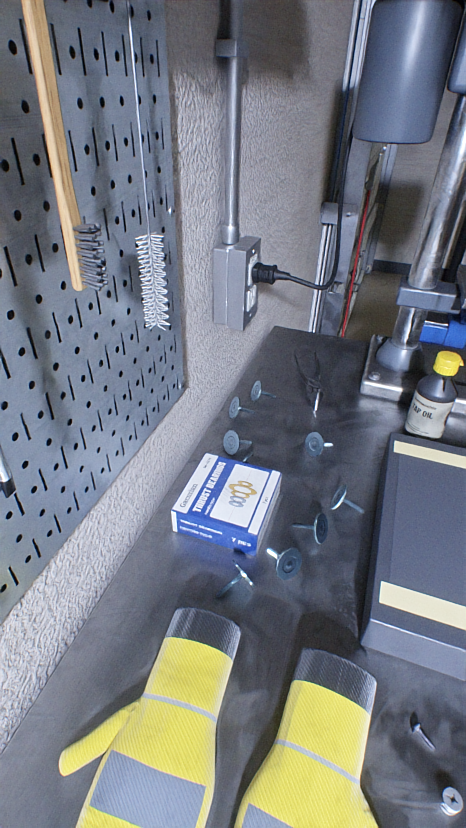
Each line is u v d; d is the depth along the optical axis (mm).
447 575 460
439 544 490
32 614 391
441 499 543
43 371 307
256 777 348
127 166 346
